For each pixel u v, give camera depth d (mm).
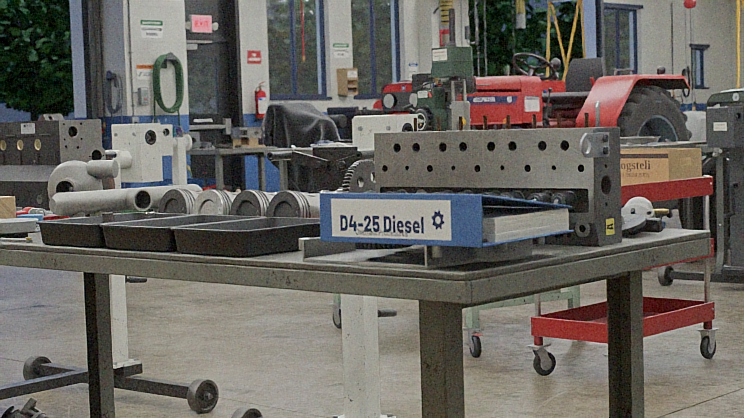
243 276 2202
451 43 6342
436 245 1939
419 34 19600
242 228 2447
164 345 6524
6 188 4911
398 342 6401
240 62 17108
